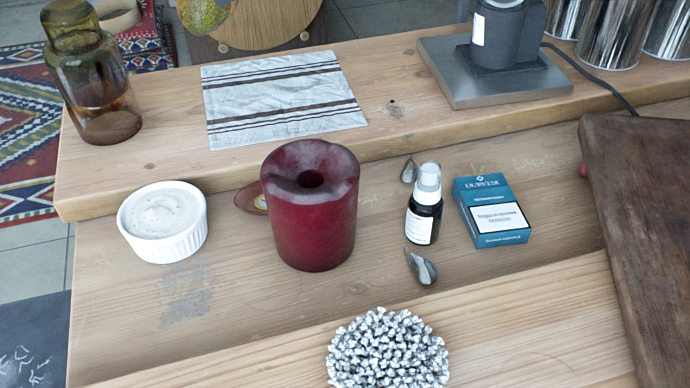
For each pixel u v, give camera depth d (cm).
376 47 81.7
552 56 79.4
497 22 68.7
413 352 45.9
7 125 208.0
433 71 75.5
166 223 56.3
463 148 70.3
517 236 57.9
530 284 50.8
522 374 44.4
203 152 64.7
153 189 60.0
